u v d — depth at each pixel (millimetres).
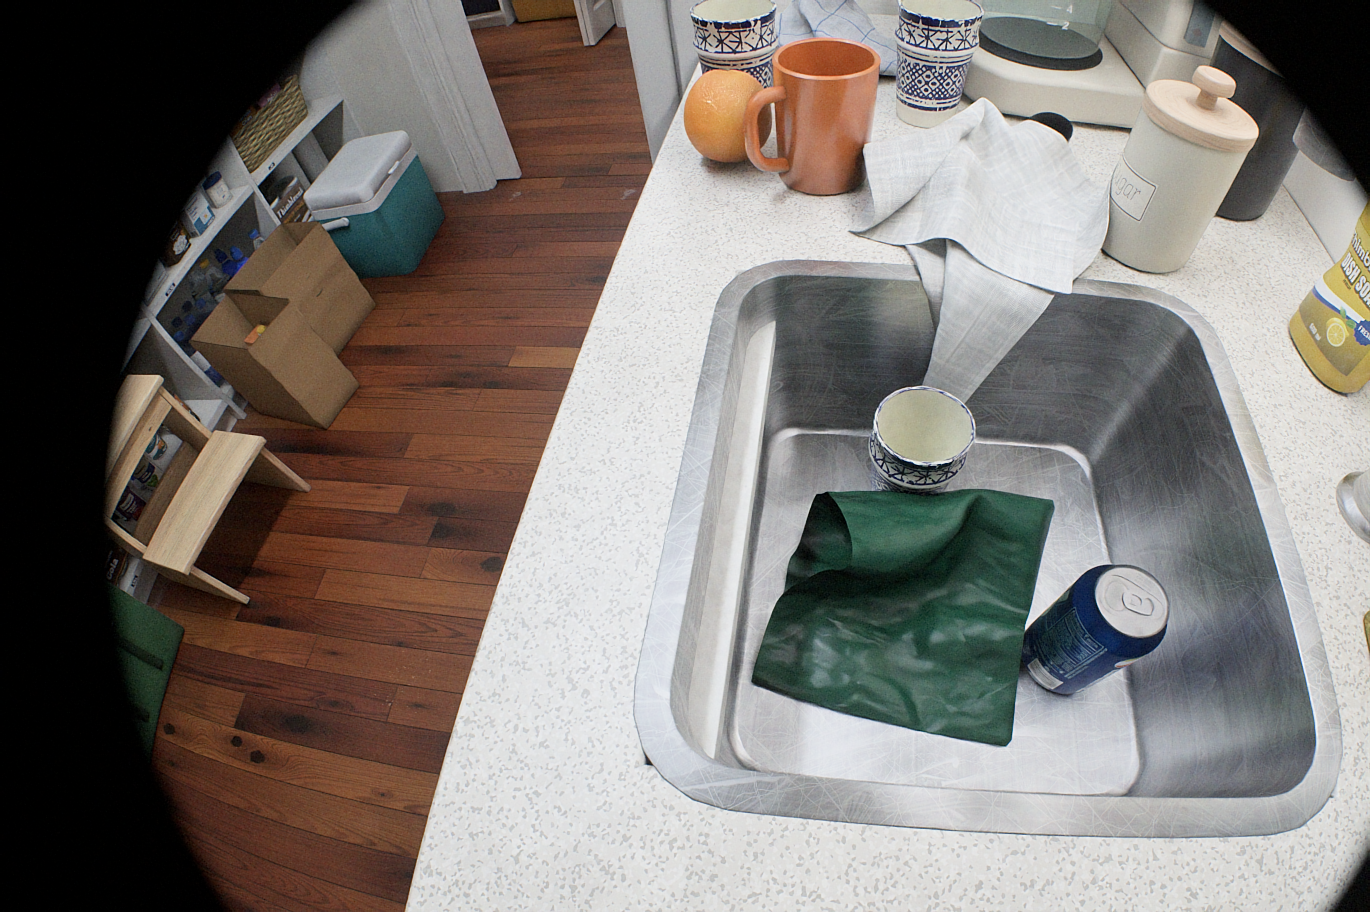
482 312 1755
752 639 462
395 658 1228
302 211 1746
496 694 282
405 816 1070
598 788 260
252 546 1376
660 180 492
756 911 235
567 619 300
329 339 1648
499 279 1830
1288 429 347
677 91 806
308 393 1463
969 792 254
